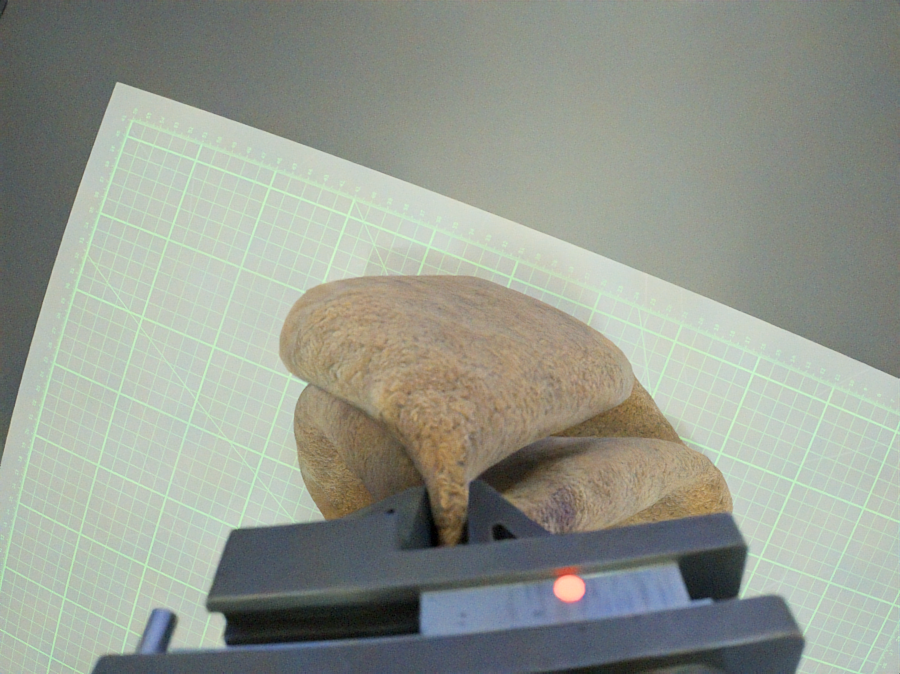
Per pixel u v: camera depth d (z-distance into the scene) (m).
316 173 0.360
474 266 0.358
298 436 0.344
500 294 0.266
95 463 0.380
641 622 0.084
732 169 0.349
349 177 0.360
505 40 0.352
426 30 0.354
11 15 0.369
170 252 0.368
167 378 0.373
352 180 0.360
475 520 0.142
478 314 0.224
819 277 0.350
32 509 0.385
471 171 0.358
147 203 0.368
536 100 0.353
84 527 0.383
